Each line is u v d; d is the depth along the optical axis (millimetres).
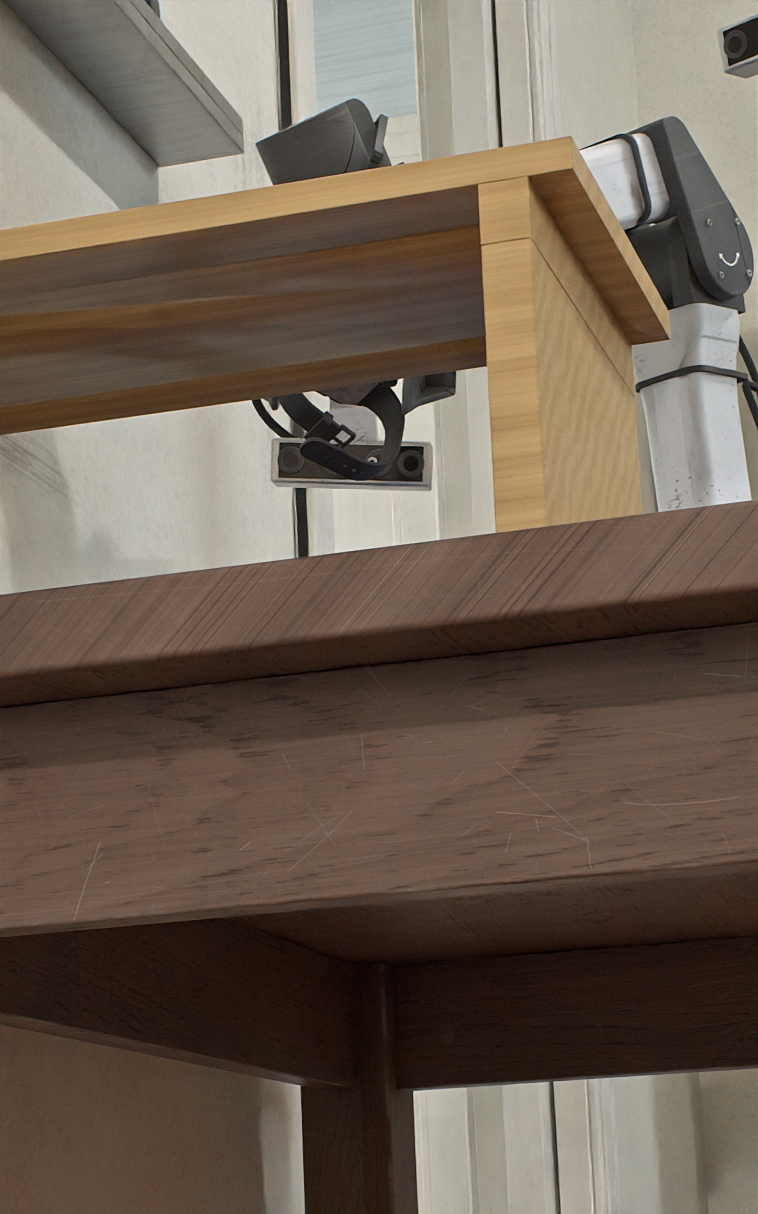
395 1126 1718
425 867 912
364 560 896
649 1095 3070
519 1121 2730
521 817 905
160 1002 1399
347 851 921
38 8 1558
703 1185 3343
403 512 3649
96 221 975
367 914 1520
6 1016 1220
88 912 944
